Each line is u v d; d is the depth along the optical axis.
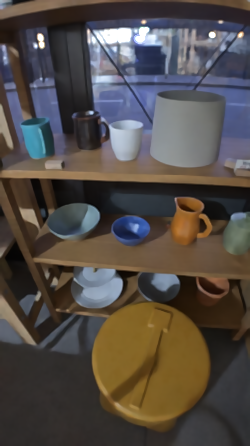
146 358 0.623
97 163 0.586
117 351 0.649
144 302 0.772
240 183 0.512
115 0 0.325
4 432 0.752
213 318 0.974
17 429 0.767
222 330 1.064
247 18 0.391
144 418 0.517
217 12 0.380
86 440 0.747
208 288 1.082
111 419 0.804
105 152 0.640
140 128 0.535
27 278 1.353
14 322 0.895
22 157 0.640
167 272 0.755
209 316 0.983
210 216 0.995
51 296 0.999
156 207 1.004
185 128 0.500
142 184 0.916
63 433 0.765
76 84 0.706
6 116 0.710
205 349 0.639
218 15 0.417
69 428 0.780
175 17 0.505
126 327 0.705
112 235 0.886
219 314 0.987
